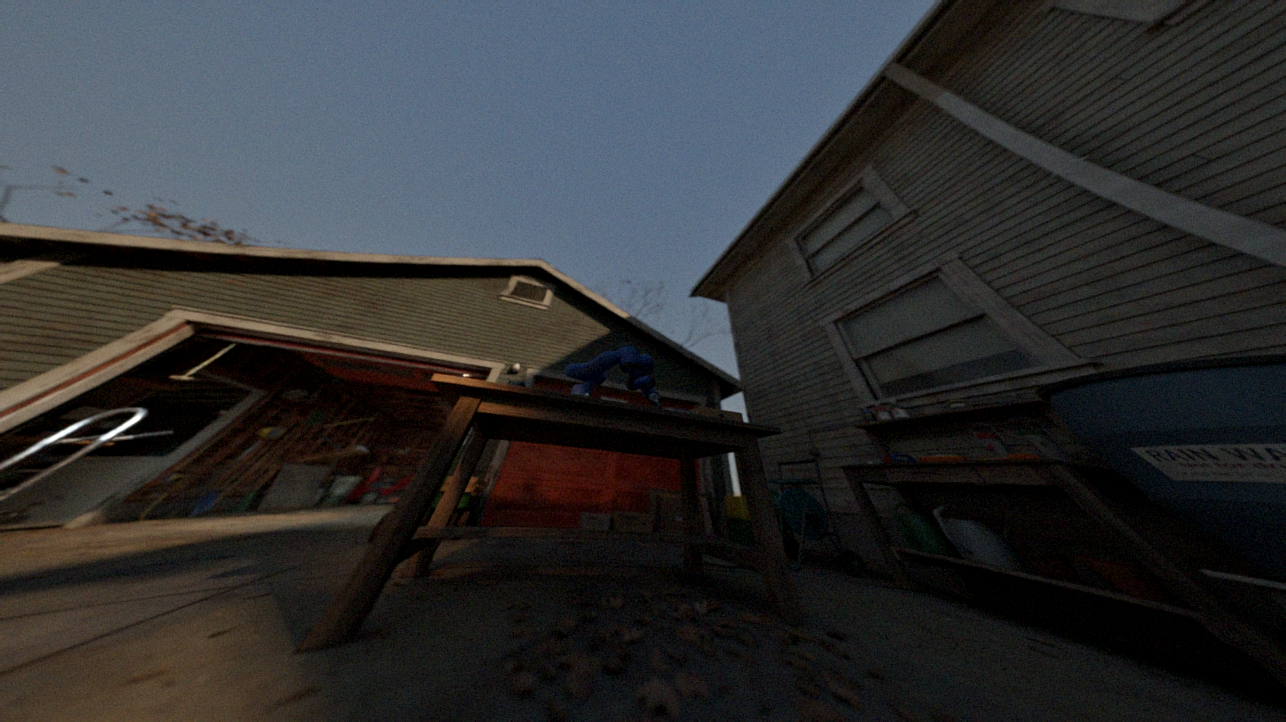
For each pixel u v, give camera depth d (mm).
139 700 613
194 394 6069
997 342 2353
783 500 2270
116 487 4166
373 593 754
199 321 3116
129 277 3220
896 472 2059
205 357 4186
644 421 1239
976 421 2163
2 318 2842
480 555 1581
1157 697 1093
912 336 2719
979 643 1175
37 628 978
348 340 3368
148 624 916
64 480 4133
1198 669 1570
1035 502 1957
